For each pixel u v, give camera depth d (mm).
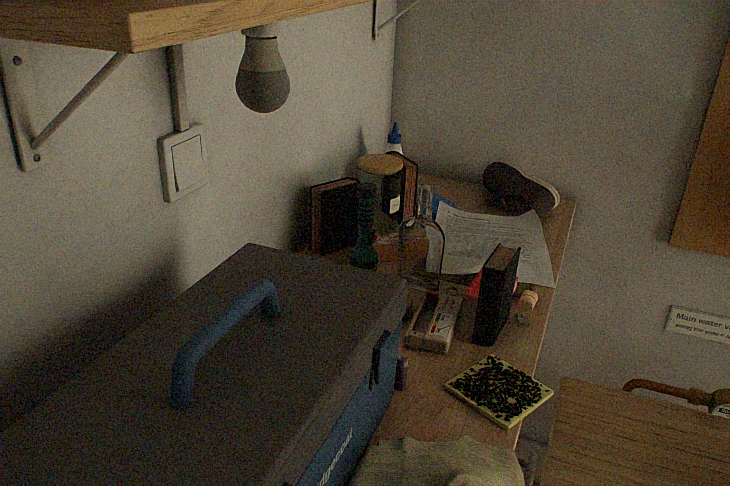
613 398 264
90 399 500
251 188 932
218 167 838
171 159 724
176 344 570
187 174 755
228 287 663
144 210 714
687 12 1156
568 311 1508
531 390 789
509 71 1324
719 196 1255
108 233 666
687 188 1272
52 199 586
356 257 1038
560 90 1301
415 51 1382
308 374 540
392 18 1236
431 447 698
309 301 645
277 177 1003
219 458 451
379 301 651
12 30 367
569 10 1231
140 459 447
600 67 1253
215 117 807
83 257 639
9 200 541
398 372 775
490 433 728
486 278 834
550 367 1593
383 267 1075
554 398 1628
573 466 229
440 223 1230
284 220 1059
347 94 1201
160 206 740
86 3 365
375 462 666
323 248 1096
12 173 538
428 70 1389
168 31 364
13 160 537
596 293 1461
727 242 1286
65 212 604
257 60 641
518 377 808
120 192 671
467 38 1328
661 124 1255
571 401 262
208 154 810
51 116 565
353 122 1260
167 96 710
